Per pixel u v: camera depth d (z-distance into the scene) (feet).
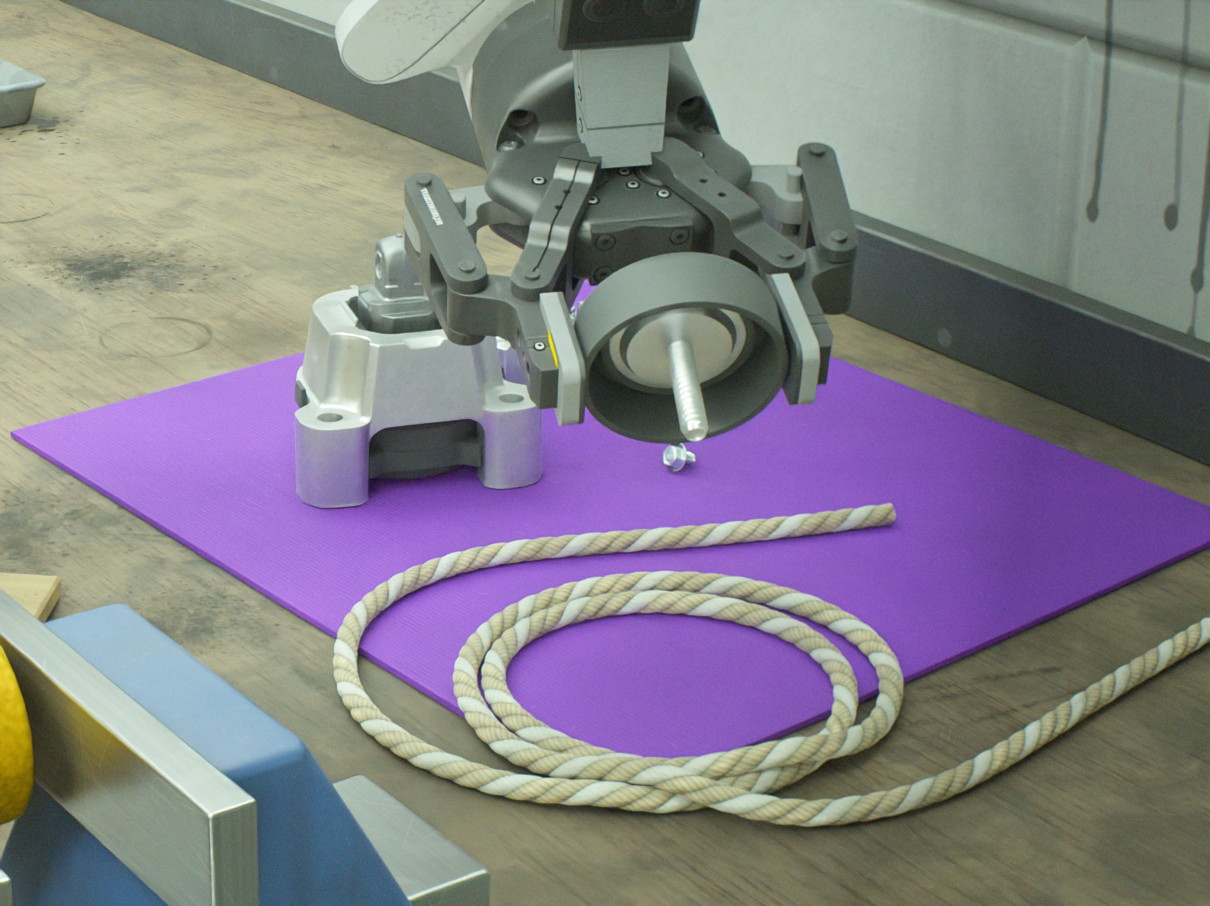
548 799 2.799
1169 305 3.661
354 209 4.854
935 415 3.772
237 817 1.796
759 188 2.605
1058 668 3.044
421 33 2.746
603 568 3.347
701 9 4.477
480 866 2.096
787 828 2.746
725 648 3.121
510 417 3.556
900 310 4.093
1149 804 2.737
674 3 2.456
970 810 2.754
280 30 5.638
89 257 4.655
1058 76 3.765
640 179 2.577
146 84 5.768
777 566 3.326
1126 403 3.693
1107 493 3.481
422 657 3.141
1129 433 3.702
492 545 3.360
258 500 3.600
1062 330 3.781
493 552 3.352
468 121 5.076
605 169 2.590
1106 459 3.618
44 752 2.027
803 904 2.605
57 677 1.984
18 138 5.402
